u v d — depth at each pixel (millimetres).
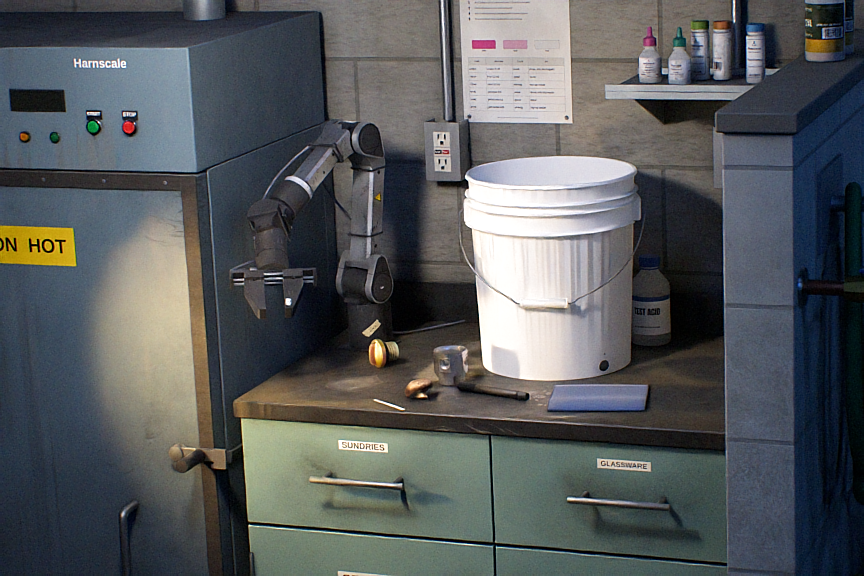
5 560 4011
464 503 3628
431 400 3677
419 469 3643
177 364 3783
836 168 3216
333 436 3686
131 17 4171
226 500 3849
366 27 4147
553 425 3526
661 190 4016
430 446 3625
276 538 3773
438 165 4100
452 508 3638
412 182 4189
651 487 3502
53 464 3924
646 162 4014
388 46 4140
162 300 3763
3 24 4143
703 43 3799
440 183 4169
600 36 3988
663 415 3533
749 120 2937
